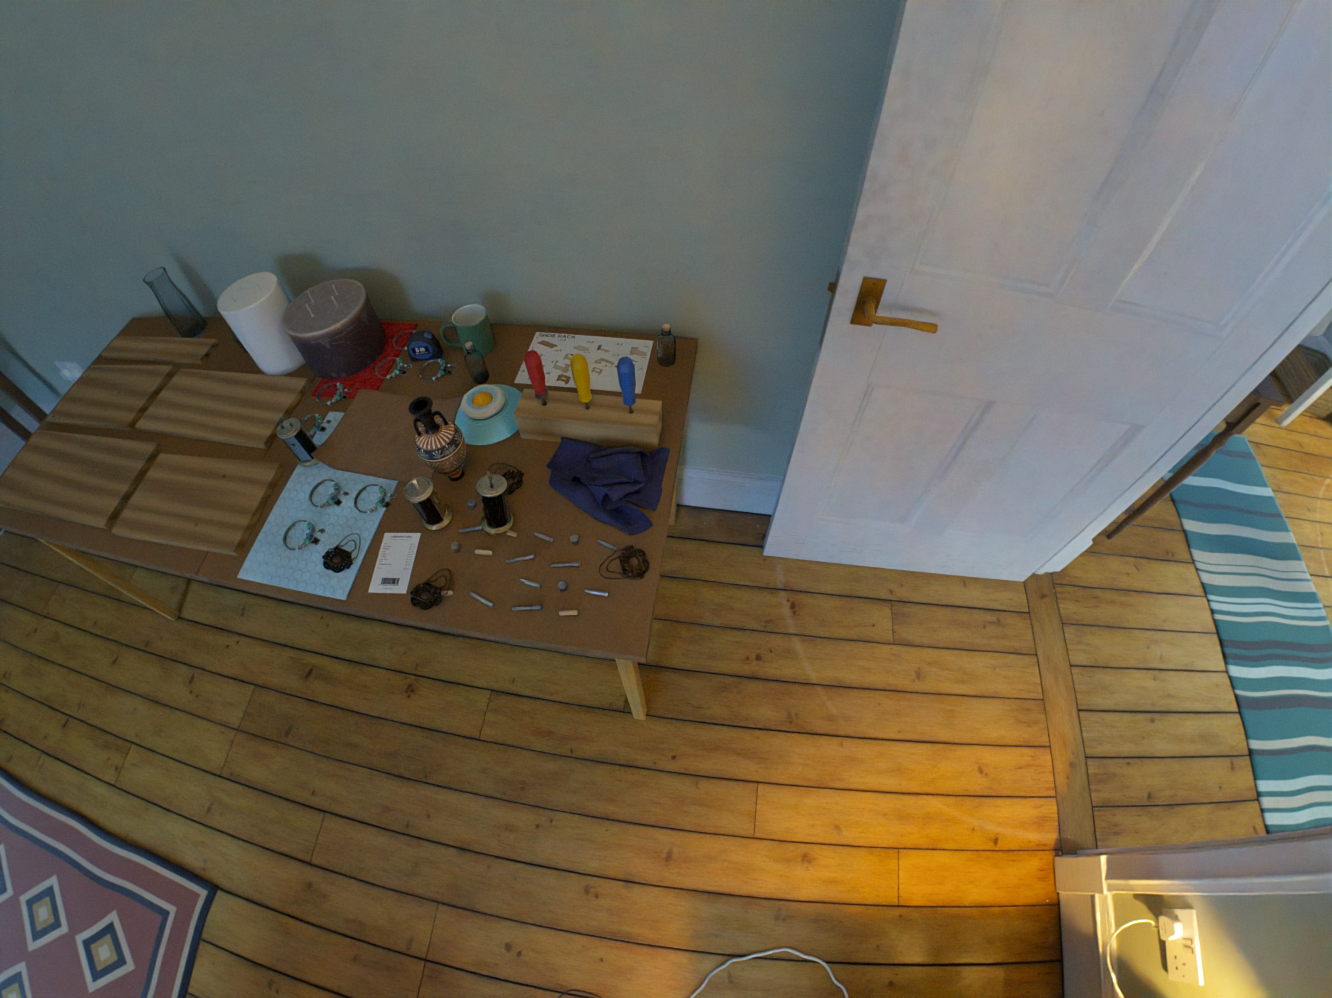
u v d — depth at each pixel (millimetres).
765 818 1350
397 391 1169
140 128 908
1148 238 743
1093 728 1454
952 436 1229
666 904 1231
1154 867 933
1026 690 1529
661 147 933
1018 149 697
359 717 1463
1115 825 1294
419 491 897
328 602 888
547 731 1469
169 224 1124
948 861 1275
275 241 1164
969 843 1297
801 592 1715
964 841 1301
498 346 1248
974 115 672
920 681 1554
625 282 1196
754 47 771
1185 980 765
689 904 1232
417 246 1160
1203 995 721
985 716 1490
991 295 894
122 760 1322
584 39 785
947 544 1588
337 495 1009
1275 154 591
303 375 1202
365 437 1086
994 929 1172
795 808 1364
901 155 727
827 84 804
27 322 1463
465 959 1137
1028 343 962
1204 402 987
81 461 1034
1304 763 1330
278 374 1199
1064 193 734
